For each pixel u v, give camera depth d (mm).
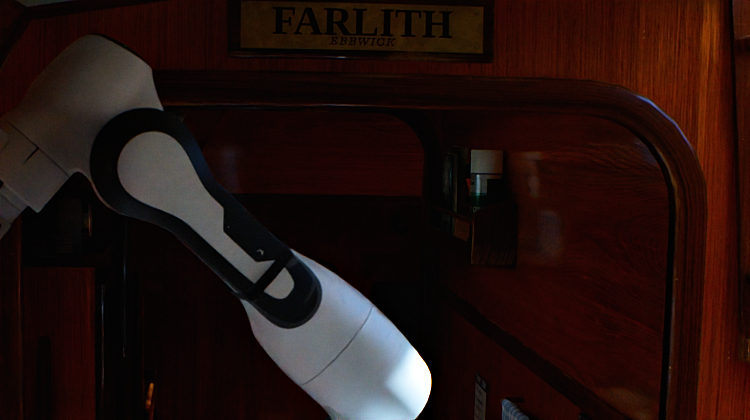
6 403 1956
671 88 1910
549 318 2660
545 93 1899
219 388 6710
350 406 1517
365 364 1495
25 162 1436
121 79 1446
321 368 1498
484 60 1882
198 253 1411
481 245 2932
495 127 3140
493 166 3012
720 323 1969
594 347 2351
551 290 2644
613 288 2240
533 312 2790
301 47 1872
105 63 1439
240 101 1892
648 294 2060
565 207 2537
